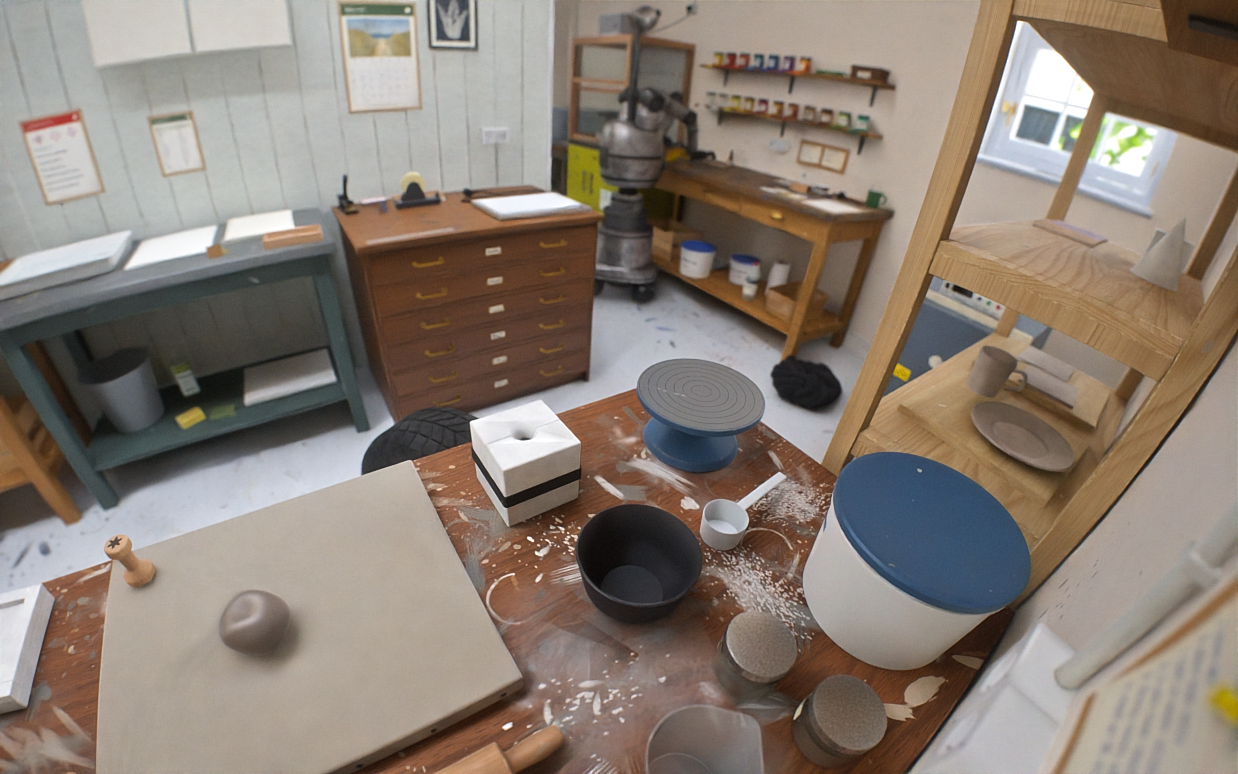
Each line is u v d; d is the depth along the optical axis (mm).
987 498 544
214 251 1407
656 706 493
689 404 776
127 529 1478
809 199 2442
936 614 442
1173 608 188
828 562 550
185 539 574
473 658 496
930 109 2134
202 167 1608
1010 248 624
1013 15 424
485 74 2033
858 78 2268
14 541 1334
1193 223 1356
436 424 1177
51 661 426
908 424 821
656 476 794
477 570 623
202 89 1471
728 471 813
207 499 1646
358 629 509
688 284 3704
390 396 1926
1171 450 379
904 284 654
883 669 529
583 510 724
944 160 552
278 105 1655
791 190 2620
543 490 681
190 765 361
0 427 1163
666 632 568
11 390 1511
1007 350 1088
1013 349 1097
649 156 2770
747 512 738
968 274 577
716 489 776
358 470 1852
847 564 511
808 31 2513
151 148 1469
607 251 3117
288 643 483
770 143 2972
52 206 1344
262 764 377
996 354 890
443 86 1967
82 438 1701
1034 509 651
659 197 3811
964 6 1805
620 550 637
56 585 507
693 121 2782
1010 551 475
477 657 498
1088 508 507
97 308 1236
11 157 1180
